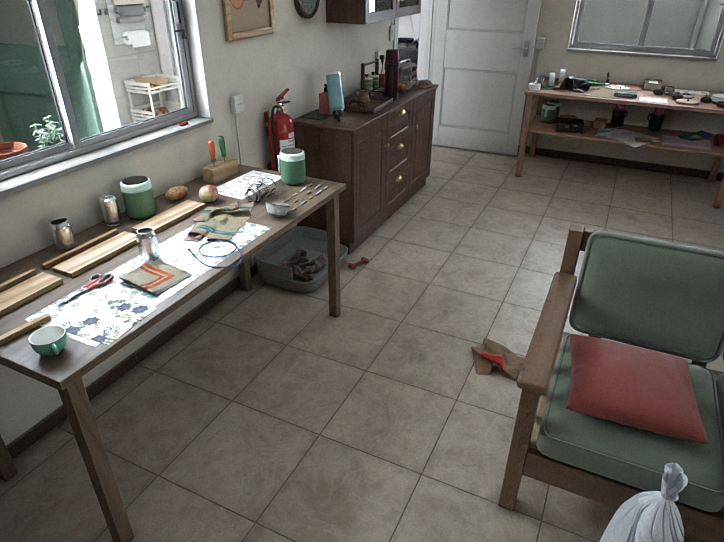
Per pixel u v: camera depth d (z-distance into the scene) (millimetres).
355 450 2164
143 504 1942
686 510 1609
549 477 1786
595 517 1911
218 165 2639
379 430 2257
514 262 3528
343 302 3099
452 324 2920
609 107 5022
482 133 5474
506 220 4100
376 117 3393
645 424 1633
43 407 2190
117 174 2261
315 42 3398
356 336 2820
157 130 2481
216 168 2601
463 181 4821
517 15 4870
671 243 1928
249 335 2821
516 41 4960
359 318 2962
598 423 1719
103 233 2135
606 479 1691
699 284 1889
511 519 1902
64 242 1975
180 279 1822
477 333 2851
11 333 1536
